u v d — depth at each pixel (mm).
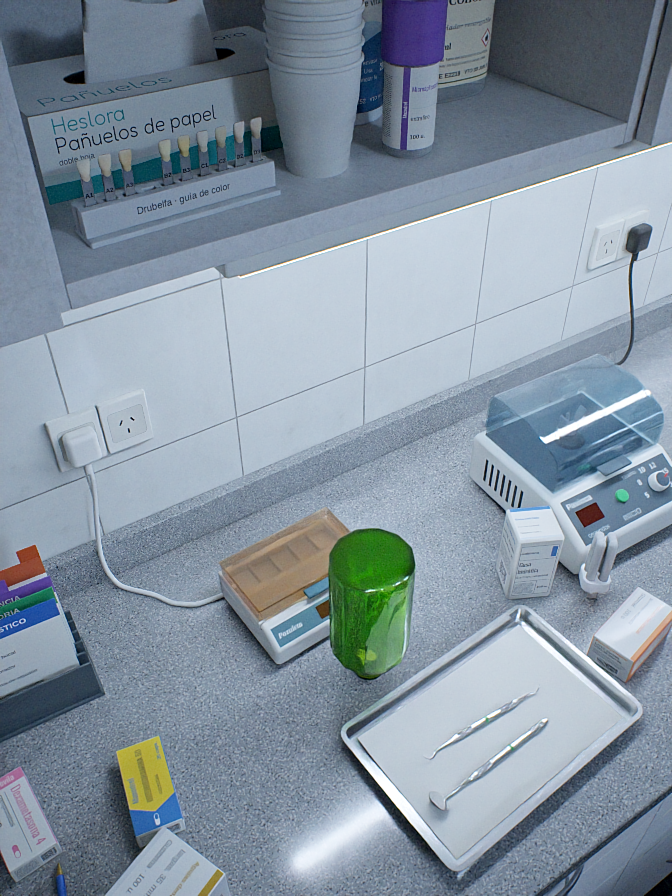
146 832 770
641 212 1250
